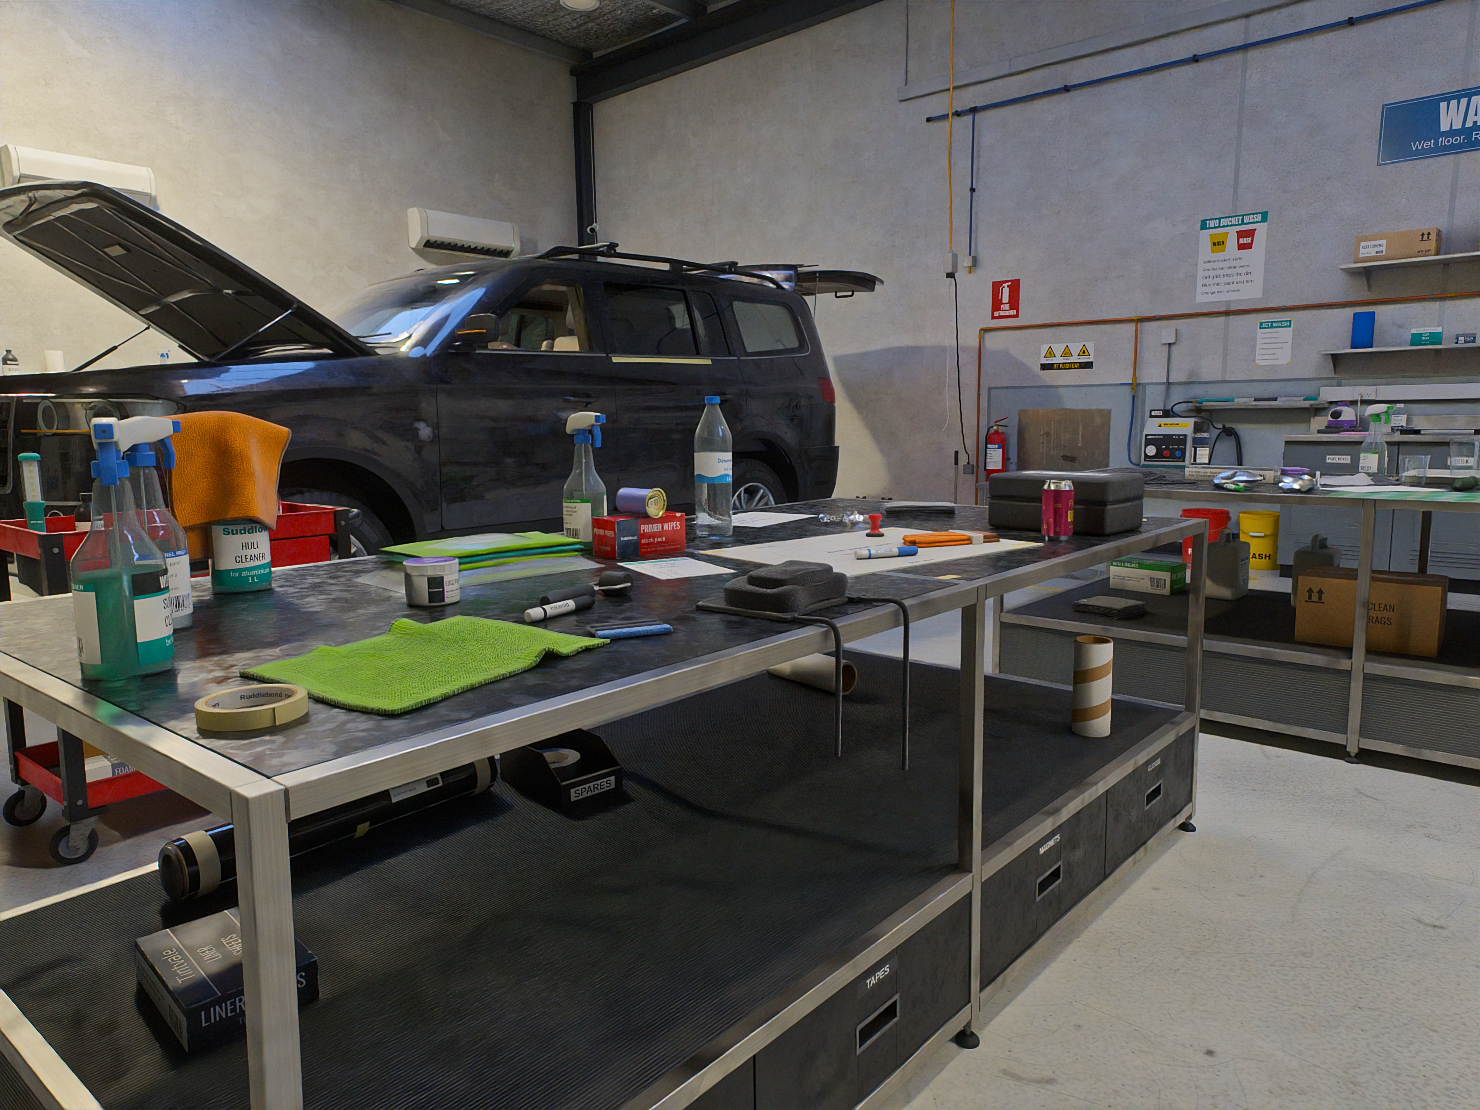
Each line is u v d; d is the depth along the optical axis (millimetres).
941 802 2063
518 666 1165
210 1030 1314
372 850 1874
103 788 2596
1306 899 2329
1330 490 3360
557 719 1025
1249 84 6891
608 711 1077
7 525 2649
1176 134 7211
